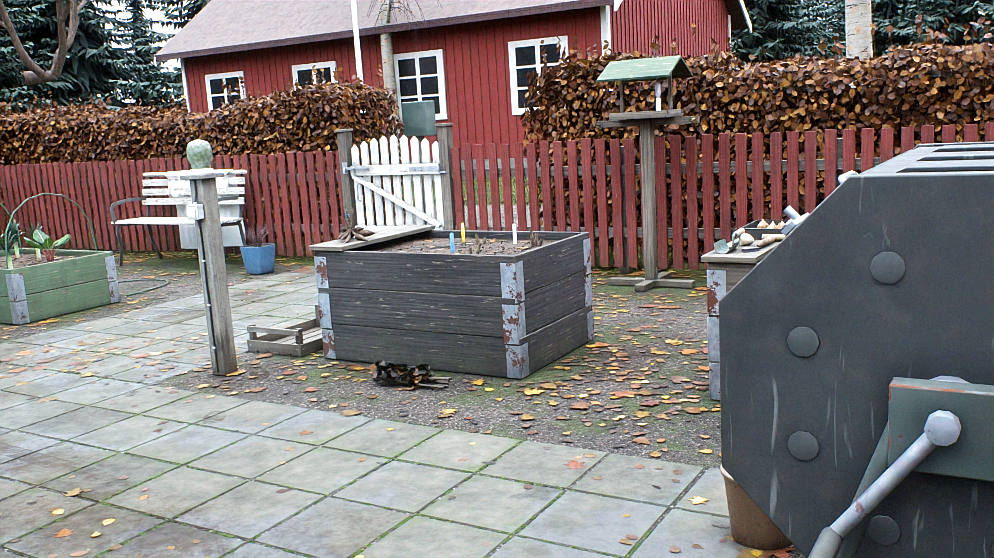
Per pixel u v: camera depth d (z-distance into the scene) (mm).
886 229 1195
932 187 1158
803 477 1314
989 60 5906
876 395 1241
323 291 4788
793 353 1288
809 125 6487
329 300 4778
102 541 2811
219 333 4602
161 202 8942
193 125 9646
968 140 5465
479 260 4256
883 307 1215
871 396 1244
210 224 4520
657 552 2529
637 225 7391
